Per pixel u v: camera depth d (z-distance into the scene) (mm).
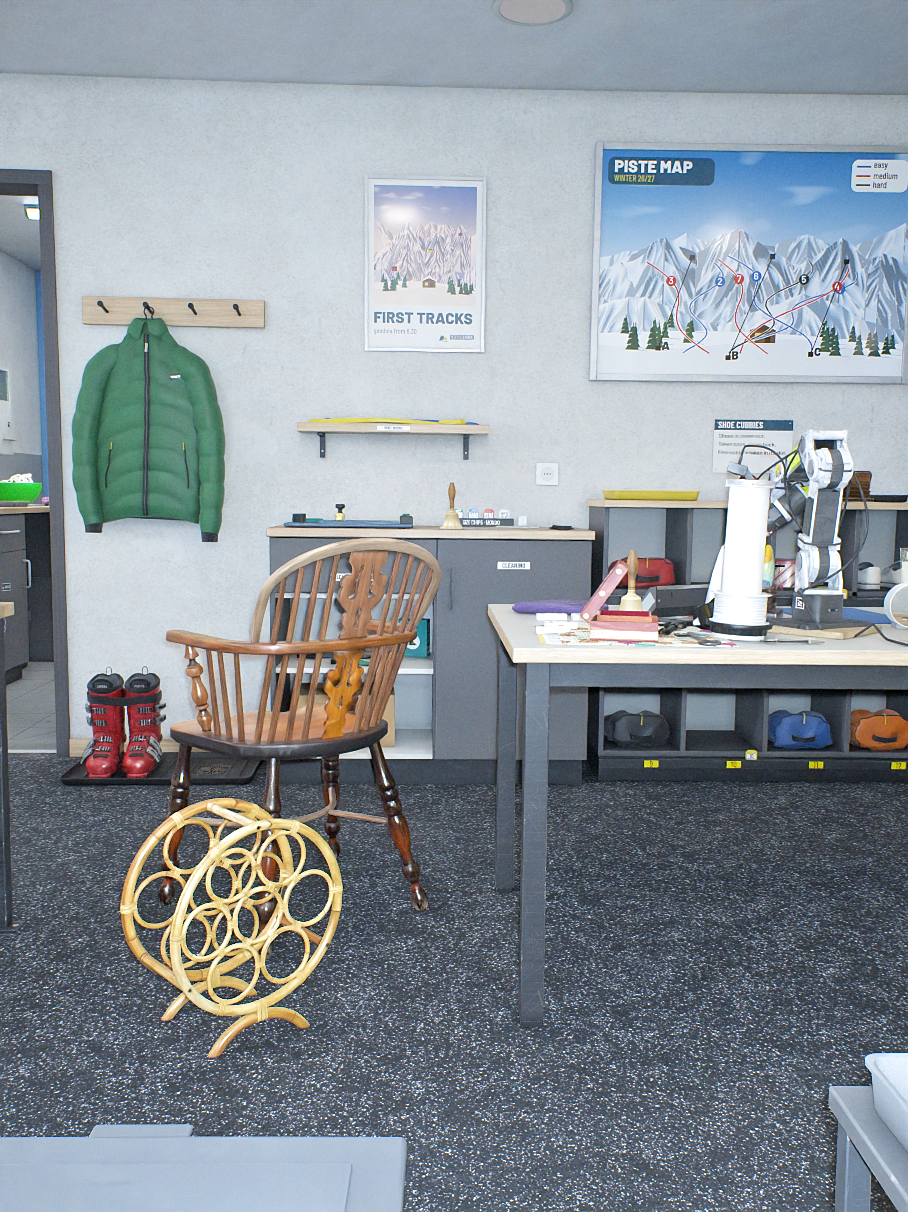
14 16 3426
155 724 3939
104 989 2223
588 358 4056
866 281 4045
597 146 3953
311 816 2681
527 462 4091
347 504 4087
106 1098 1830
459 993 2217
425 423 3949
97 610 4101
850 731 3916
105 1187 997
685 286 4026
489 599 3683
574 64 3718
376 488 4083
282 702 3897
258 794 3655
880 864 3039
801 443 2253
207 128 3925
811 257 4029
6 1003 2163
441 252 3996
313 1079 1890
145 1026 2072
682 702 3825
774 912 2674
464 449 4067
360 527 3766
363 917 2606
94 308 3962
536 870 2046
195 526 4078
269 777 2441
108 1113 1786
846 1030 2092
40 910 2636
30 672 6048
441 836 3227
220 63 3753
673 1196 1592
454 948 2435
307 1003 2168
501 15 3341
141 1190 992
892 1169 946
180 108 3915
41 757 4134
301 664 2386
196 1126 1751
